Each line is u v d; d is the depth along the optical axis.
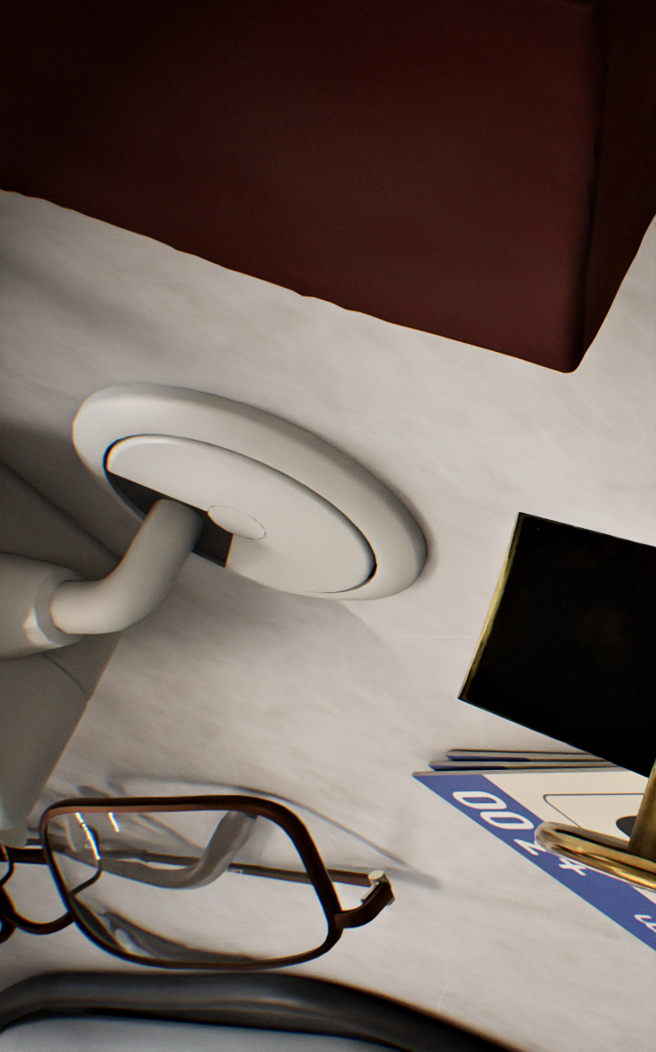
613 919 0.480
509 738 0.436
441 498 0.373
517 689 0.294
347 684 0.440
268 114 0.204
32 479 0.413
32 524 0.414
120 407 0.376
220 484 0.380
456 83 0.193
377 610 0.411
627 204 0.216
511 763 0.439
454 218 0.208
